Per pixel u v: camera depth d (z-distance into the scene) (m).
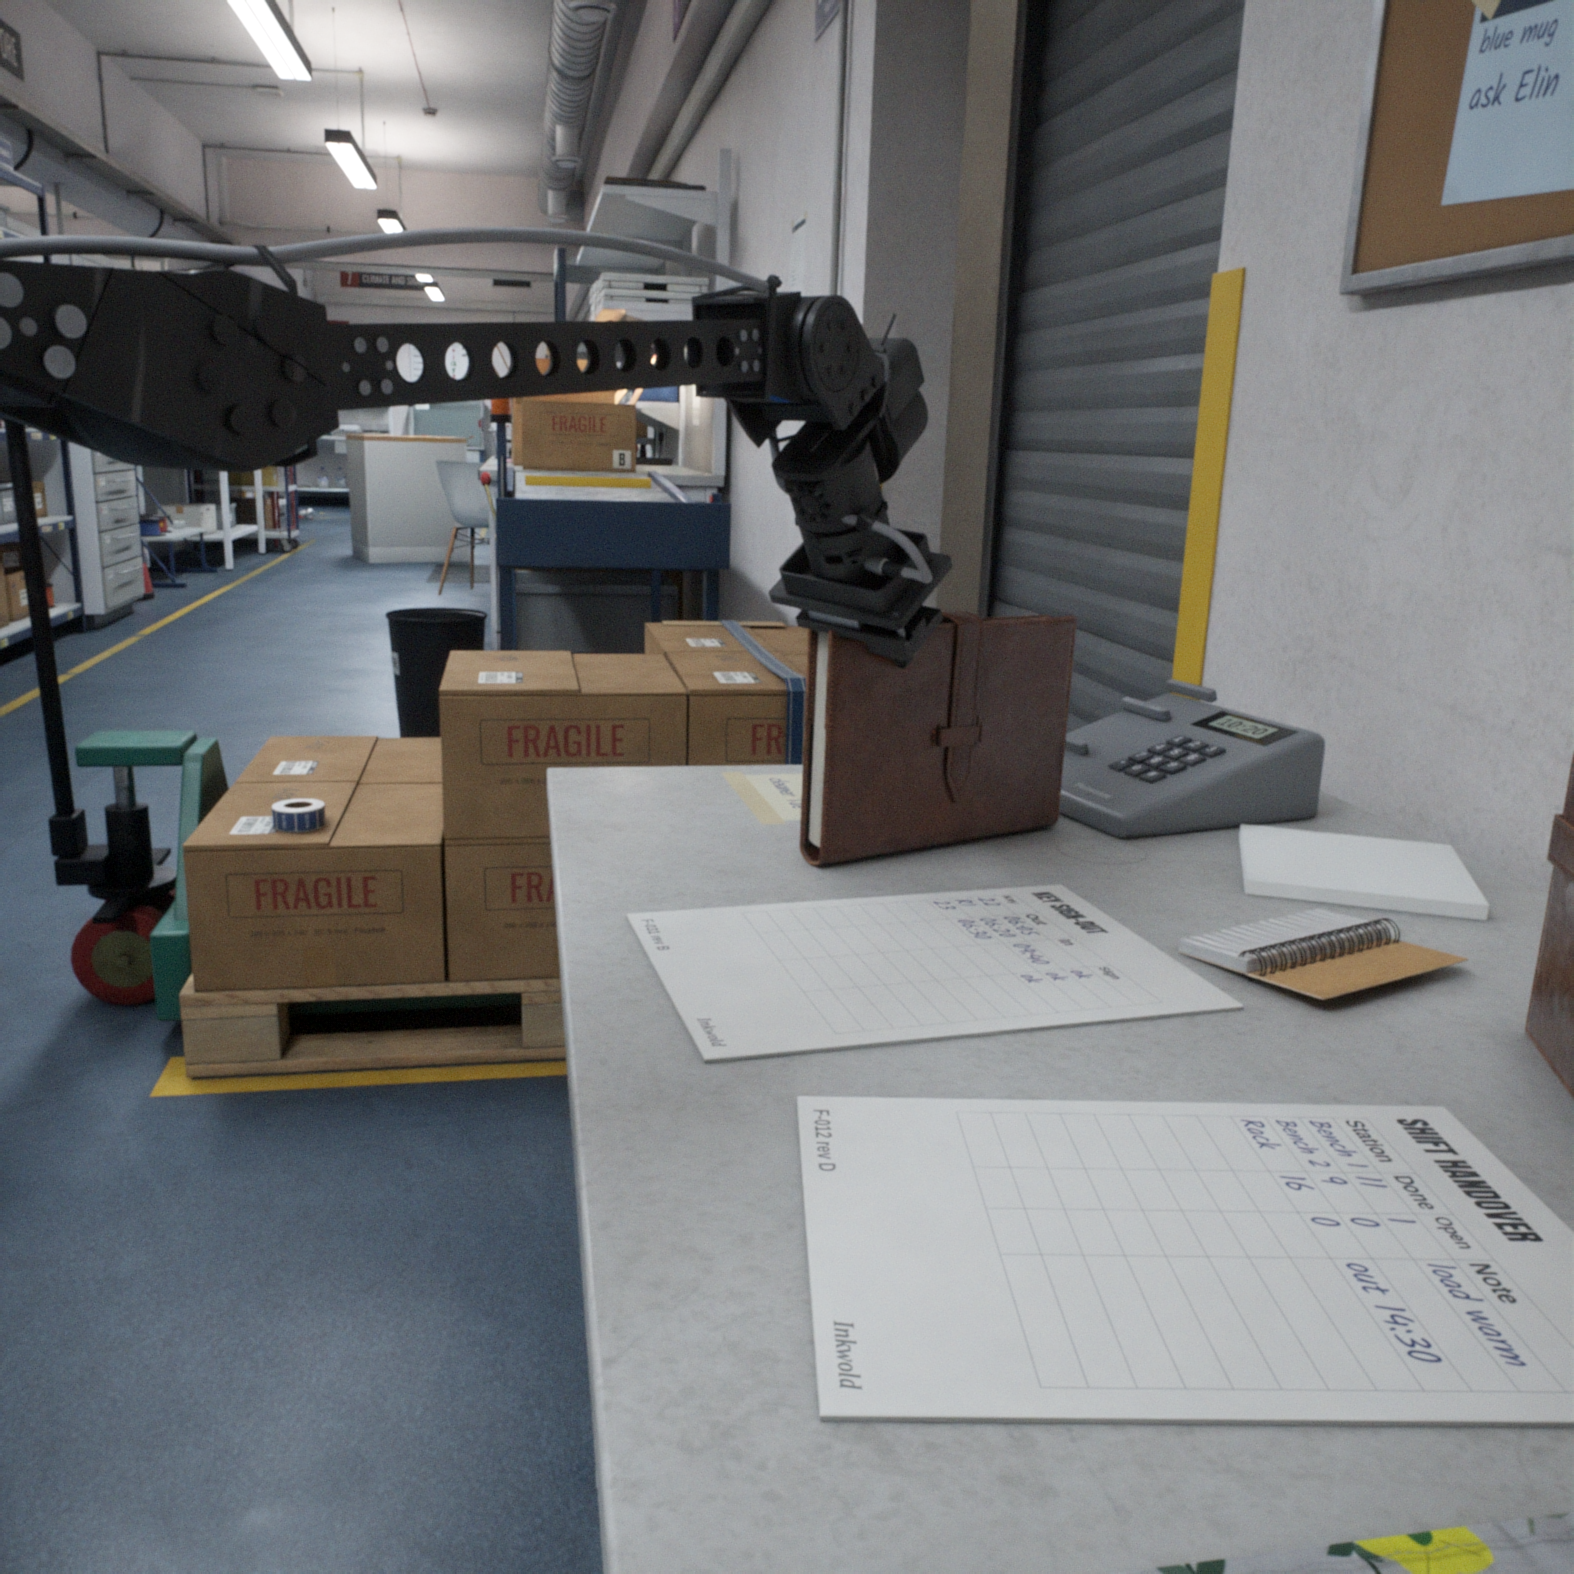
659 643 2.678
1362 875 0.954
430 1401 1.497
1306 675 1.300
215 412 0.470
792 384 0.790
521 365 0.615
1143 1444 0.418
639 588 5.001
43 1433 1.432
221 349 0.468
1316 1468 0.411
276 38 5.362
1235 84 2.126
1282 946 0.809
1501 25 1.008
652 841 1.017
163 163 9.737
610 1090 0.632
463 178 11.938
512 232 0.587
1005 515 3.114
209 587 8.598
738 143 4.575
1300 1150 0.591
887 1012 0.720
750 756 2.252
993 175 3.419
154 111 9.516
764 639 2.809
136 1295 1.661
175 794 3.867
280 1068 2.235
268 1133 2.048
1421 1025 0.733
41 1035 2.345
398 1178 1.937
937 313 2.985
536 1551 1.301
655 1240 0.516
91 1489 1.359
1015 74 2.927
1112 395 2.564
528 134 10.253
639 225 5.241
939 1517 0.387
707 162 5.325
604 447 4.762
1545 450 0.992
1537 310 0.998
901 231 2.929
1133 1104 0.628
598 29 6.377
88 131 8.040
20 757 4.225
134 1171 1.933
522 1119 2.113
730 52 4.480
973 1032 0.700
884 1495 0.395
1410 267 1.109
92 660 5.920
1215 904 0.917
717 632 2.847
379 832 2.243
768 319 0.754
